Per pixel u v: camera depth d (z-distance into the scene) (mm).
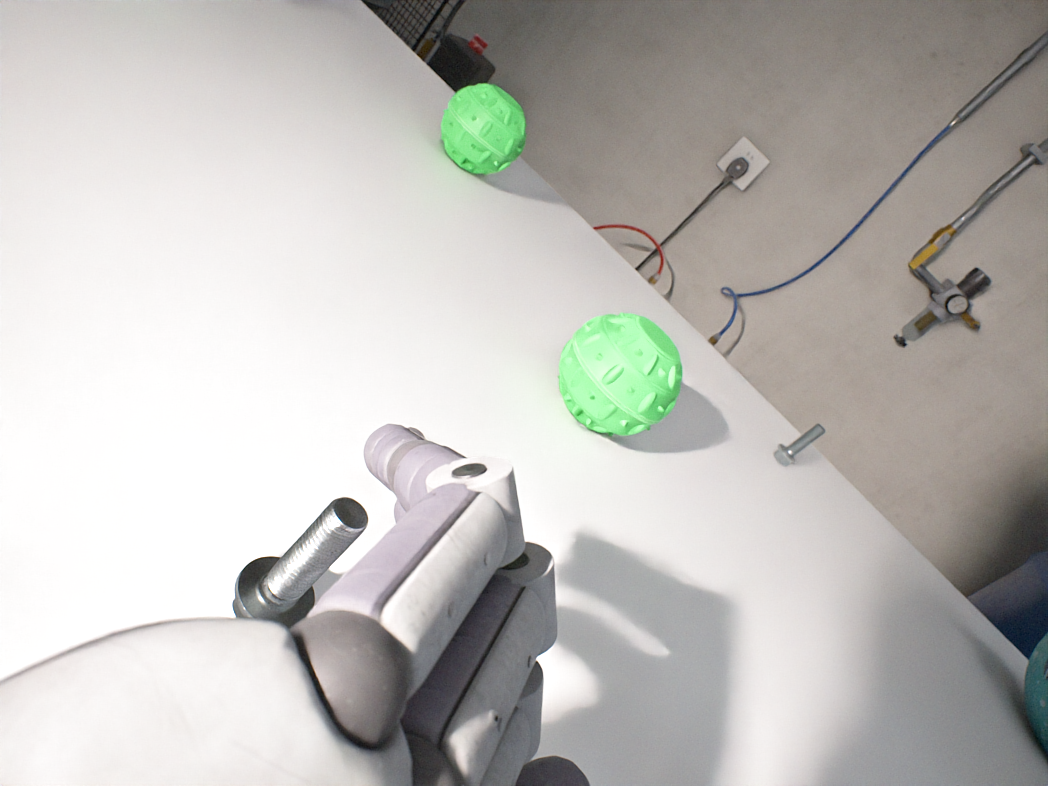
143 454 214
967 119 1457
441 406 344
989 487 1668
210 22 470
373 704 83
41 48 320
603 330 408
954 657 632
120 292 252
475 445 341
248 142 393
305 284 336
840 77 1502
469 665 113
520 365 434
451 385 363
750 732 333
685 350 719
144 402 227
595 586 328
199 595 196
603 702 278
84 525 187
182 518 208
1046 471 1619
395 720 86
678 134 1634
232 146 378
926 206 1528
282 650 80
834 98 1517
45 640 163
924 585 730
